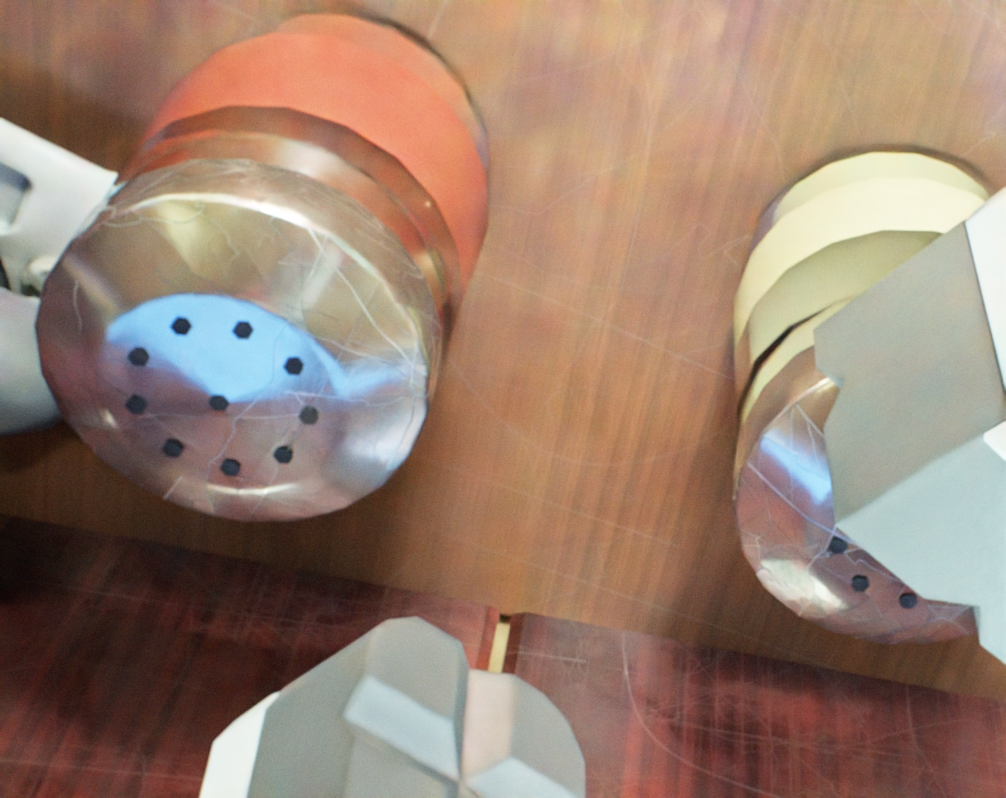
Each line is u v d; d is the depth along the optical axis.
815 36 0.316
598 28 0.314
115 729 0.338
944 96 0.324
